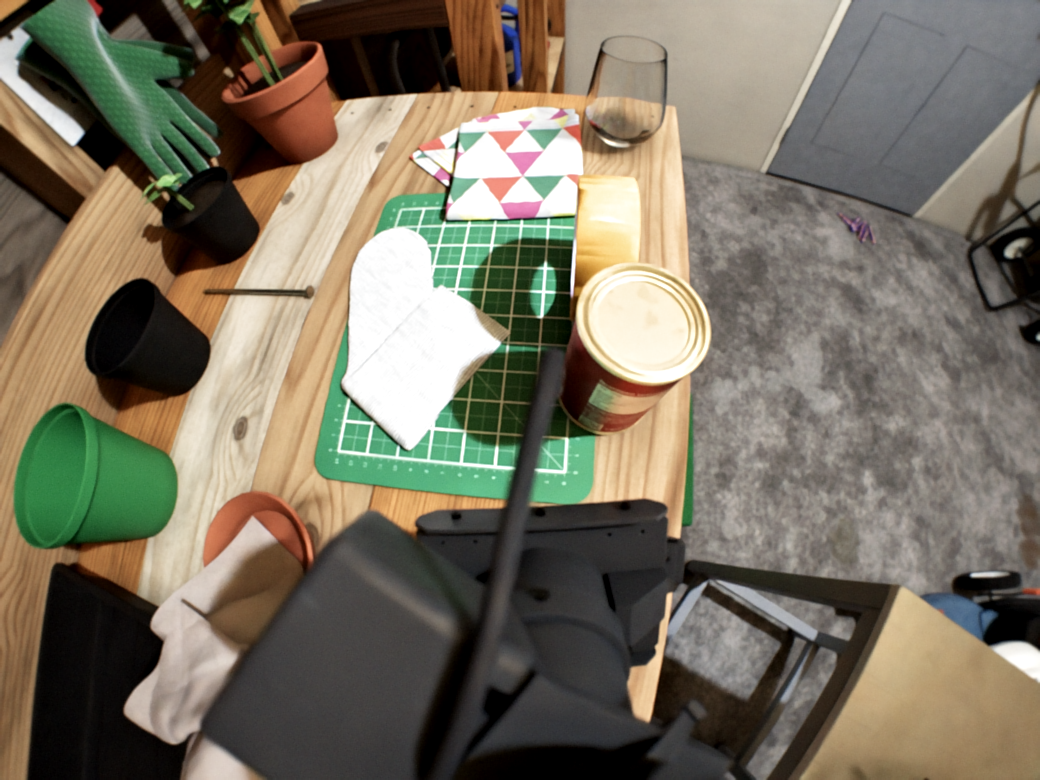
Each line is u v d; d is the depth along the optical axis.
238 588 0.264
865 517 1.015
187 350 0.316
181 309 0.378
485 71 0.473
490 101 0.451
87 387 0.302
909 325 1.216
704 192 1.465
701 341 0.202
